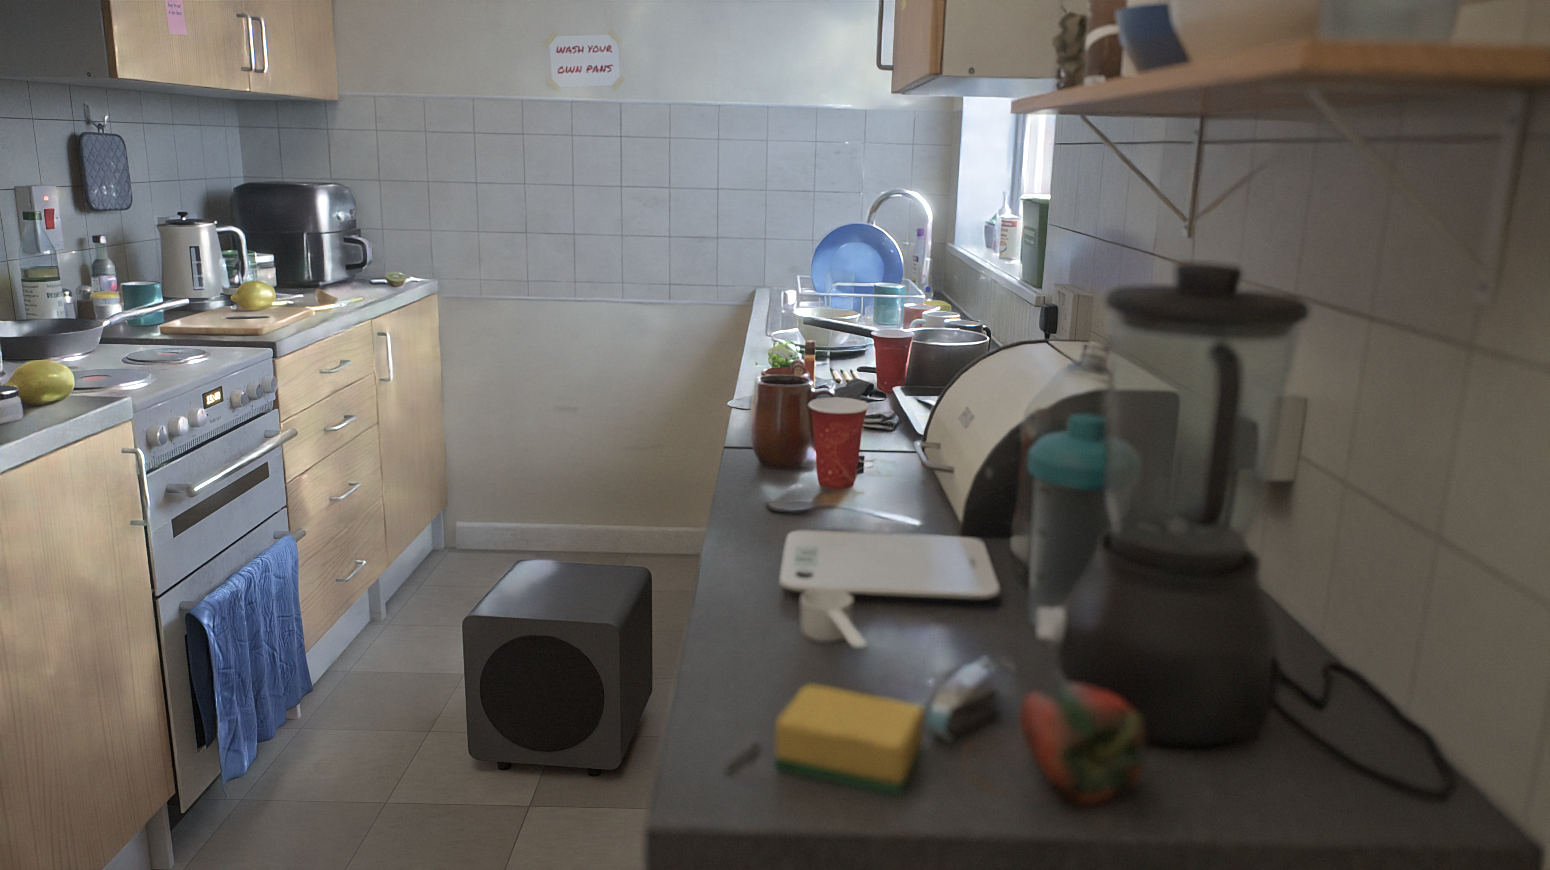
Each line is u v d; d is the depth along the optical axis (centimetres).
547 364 372.1
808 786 80.5
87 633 183.2
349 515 294.7
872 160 356.2
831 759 80.7
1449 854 75.7
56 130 265.3
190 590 214.8
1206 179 139.7
